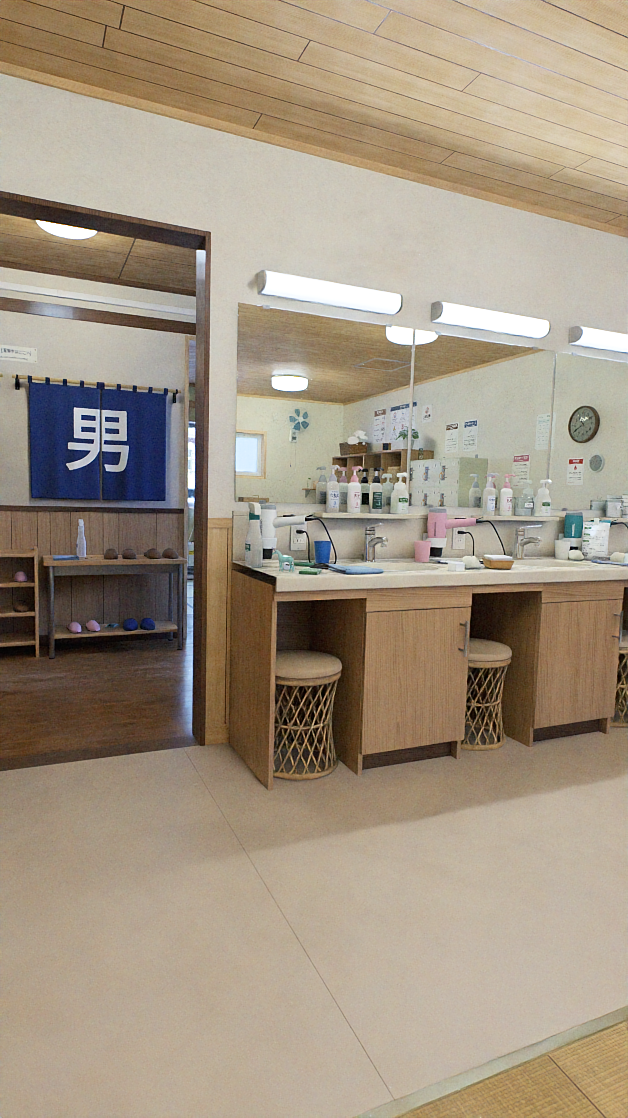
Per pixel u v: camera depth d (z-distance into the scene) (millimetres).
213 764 2417
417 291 2790
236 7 1824
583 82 2107
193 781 2268
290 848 1850
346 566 2362
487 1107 1072
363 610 2289
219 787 2227
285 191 2512
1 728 2725
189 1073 1120
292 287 2488
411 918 1554
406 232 2740
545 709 2661
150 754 2494
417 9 1814
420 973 1373
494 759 2536
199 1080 1108
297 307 2579
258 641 2279
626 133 2387
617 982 1362
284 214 2519
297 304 2578
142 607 4436
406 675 2367
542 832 1979
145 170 2300
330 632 2544
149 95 2237
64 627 4135
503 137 2434
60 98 2170
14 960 1379
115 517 4304
